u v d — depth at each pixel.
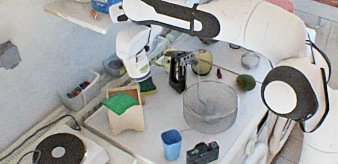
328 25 2.258
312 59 0.688
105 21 1.006
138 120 1.267
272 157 2.149
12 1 1.014
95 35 1.397
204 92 1.462
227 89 1.472
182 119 1.344
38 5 1.105
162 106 1.404
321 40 2.352
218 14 0.710
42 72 1.228
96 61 1.461
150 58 1.612
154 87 1.455
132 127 1.284
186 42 1.761
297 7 2.332
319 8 2.233
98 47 1.439
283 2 1.657
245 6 0.702
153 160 1.194
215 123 1.309
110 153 1.221
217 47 1.719
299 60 0.673
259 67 1.583
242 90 1.463
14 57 1.043
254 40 0.697
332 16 2.204
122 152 1.223
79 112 1.321
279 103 0.644
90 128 1.337
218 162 1.179
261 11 0.684
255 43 0.700
